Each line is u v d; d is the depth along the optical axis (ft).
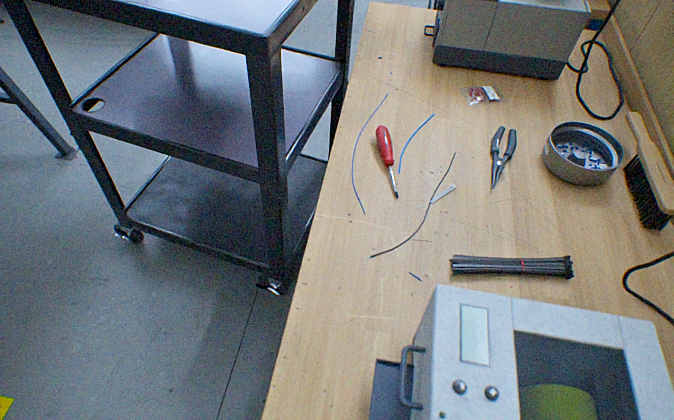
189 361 5.042
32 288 5.511
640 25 3.912
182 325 5.300
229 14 3.025
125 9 3.065
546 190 3.068
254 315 5.418
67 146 6.841
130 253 5.880
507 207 2.959
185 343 5.168
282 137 3.604
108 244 5.950
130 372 4.940
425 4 10.336
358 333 2.373
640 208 2.958
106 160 6.885
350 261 2.647
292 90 4.589
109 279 5.632
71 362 4.979
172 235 5.292
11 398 4.721
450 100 3.636
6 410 4.647
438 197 2.972
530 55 3.686
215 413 4.718
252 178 3.942
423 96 3.653
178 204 5.599
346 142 3.277
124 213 5.284
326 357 2.286
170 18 2.988
